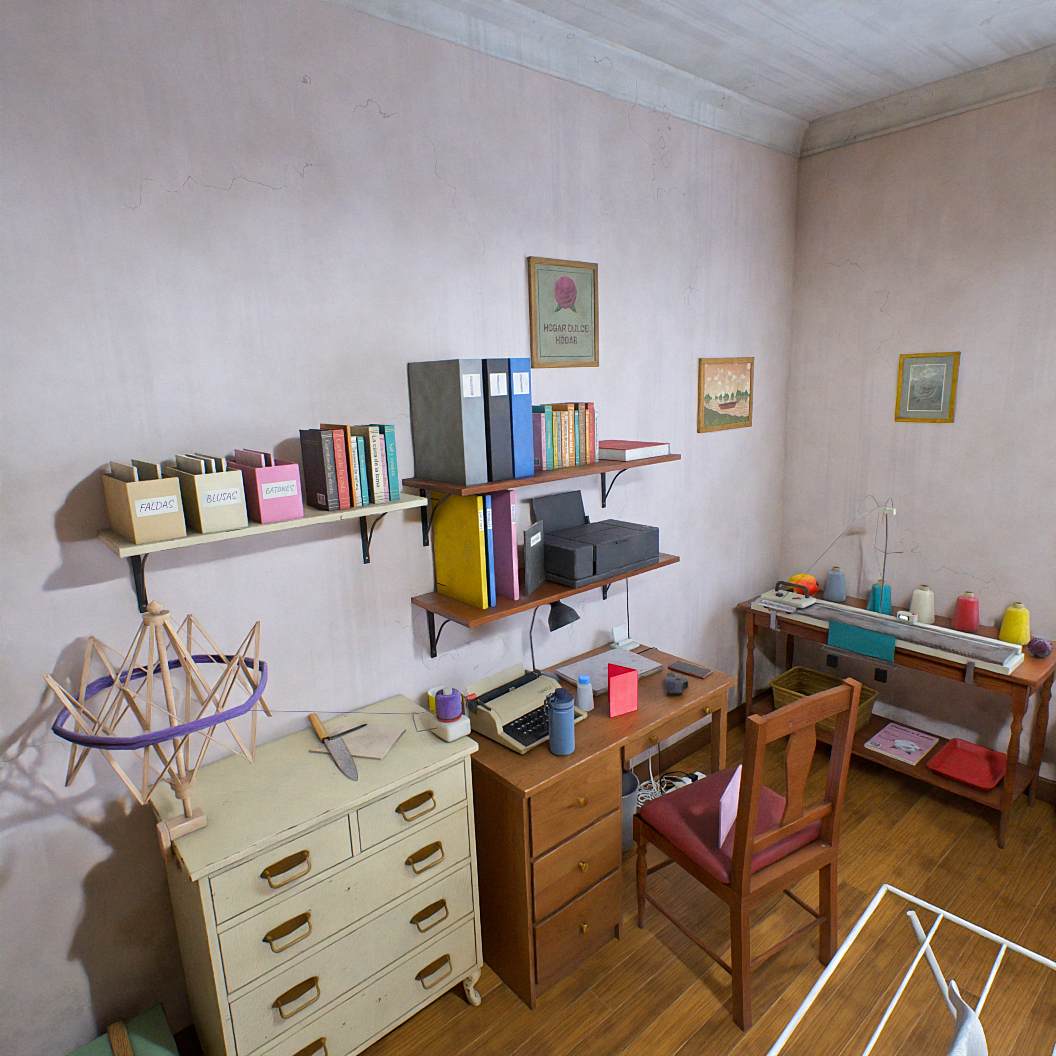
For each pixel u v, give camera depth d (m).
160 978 1.833
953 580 3.020
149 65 1.526
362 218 1.894
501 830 1.977
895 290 3.003
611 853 2.144
